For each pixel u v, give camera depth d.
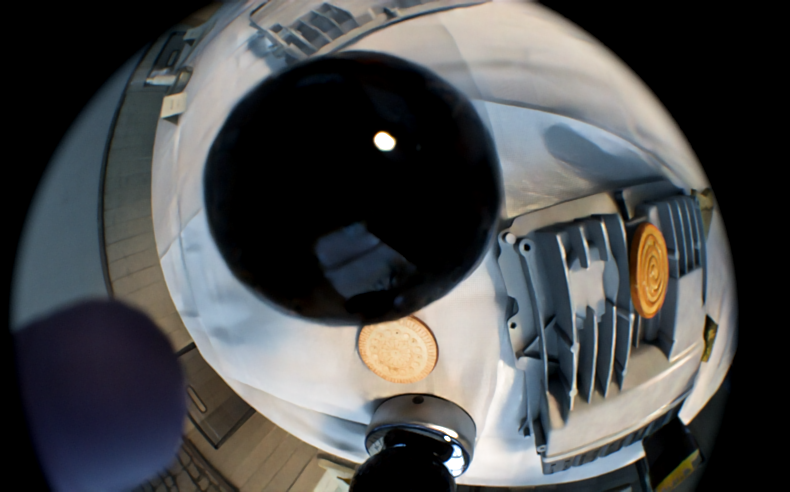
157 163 0.205
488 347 0.138
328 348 0.197
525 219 0.089
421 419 0.150
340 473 0.651
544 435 0.115
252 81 0.092
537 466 0.162
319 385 0.228
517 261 0.101
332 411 0.242
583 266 0.068
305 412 0.270
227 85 0.096
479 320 0.133
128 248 0.491
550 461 0.105
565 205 0.073
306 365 0.222
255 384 0.300
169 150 0.176
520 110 0.059
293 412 0.285
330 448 0.292
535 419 0.135
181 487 0.517
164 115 0.098
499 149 0.081
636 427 0.060
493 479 0.195
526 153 0.074
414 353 0.153
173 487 0.494
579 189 0.068
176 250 0.263
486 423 0.165
